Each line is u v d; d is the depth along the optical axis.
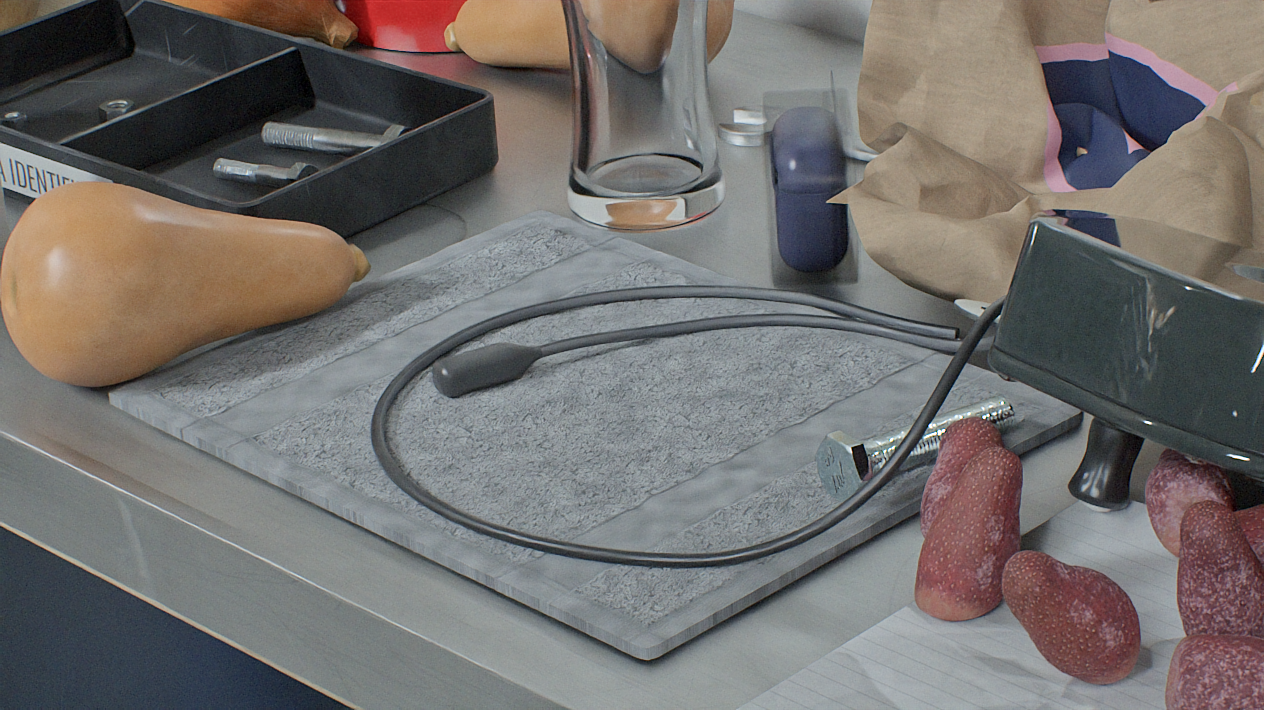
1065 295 0.875
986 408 0.967
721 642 0.885
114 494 0.992
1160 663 0.861
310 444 0.997
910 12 1.121
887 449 0.945
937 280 1.033
